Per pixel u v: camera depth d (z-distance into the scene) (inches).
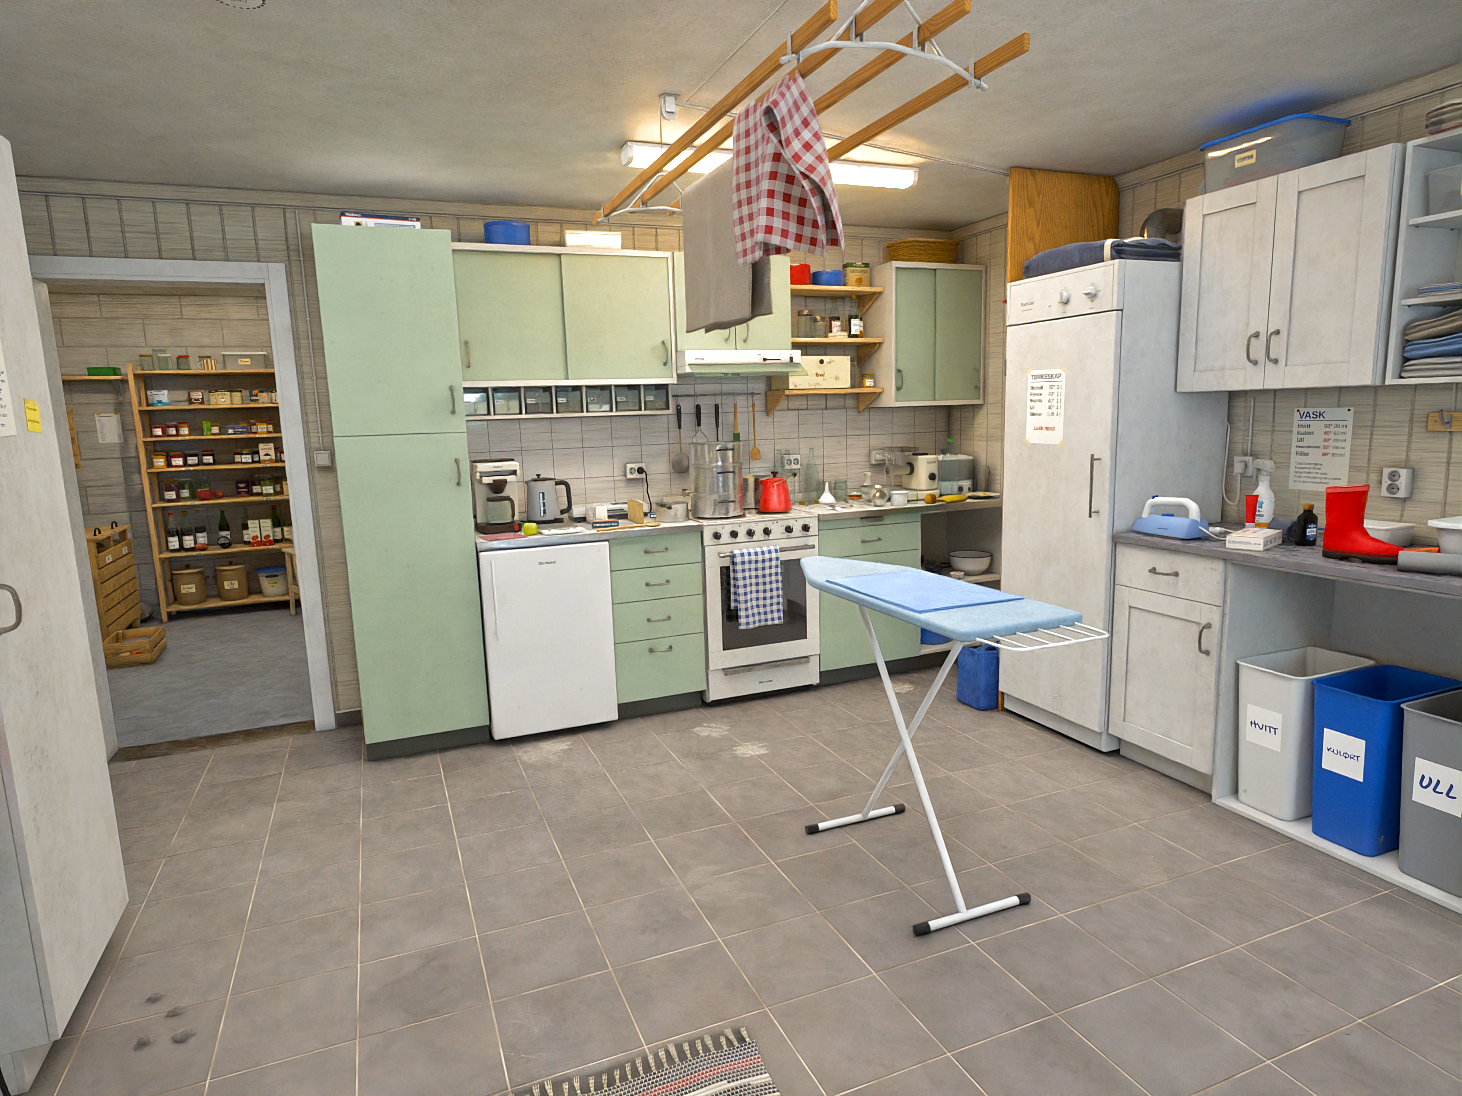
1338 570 98.80
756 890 100.42
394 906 99.44
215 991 85.43
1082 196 147.37
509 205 155.77
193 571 251.92
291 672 194.78
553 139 120.11
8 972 71.41
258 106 104.26
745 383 179.55
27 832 71.27
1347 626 120.64
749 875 103.71
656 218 166.90
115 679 193.58
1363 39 94.60
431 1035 78.39
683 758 139.45
